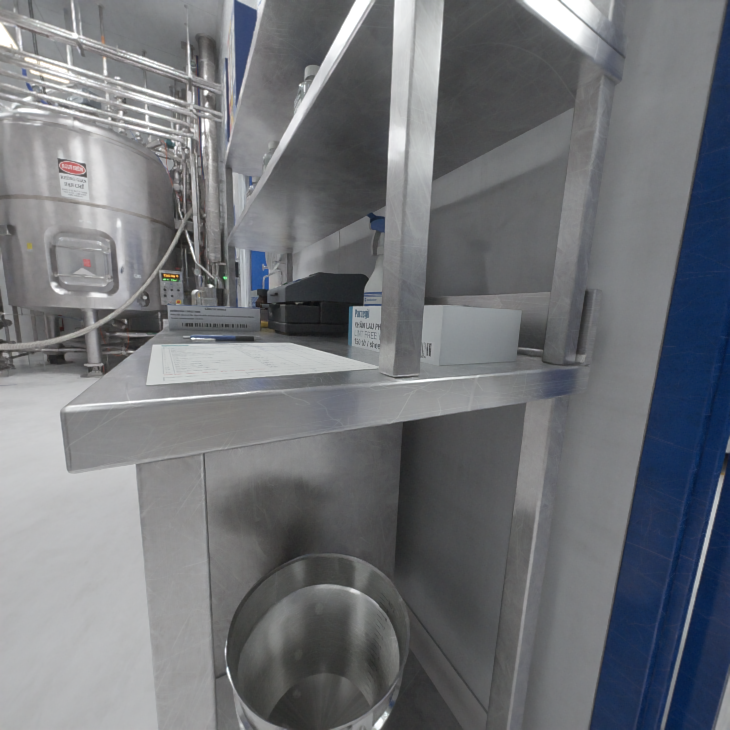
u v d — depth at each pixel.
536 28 0.305
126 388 0.216
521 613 0.472
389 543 0.831
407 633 0.511
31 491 1.620
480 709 0.710
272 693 0.608
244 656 0.536
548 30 0.307
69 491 1.632
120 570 1.156
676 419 0.398
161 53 4.713
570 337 0.410
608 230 0.455
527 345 0.491
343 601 0.664
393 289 0.280
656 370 0.416
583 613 0.509
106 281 4.170
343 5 0.621
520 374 0.357
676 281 0.392
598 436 0.478
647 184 0.414
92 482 1.723
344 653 0.663
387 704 0.454
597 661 0.494
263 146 1.163
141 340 5.148
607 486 0.471
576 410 0.504
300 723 0.587
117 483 1.722
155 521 0.210
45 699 0.772
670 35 0.388
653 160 0.408
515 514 0.473
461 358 0.387
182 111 4.114
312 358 0.388
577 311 0.409
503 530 0.636
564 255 0.404
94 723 0.731
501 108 0.422
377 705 0.411
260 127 1.043
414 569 0.911
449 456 0.763
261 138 1.109
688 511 0.410
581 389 0.425
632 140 0.426
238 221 1.054
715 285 0.364
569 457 0.517
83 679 0.816
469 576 0.724
